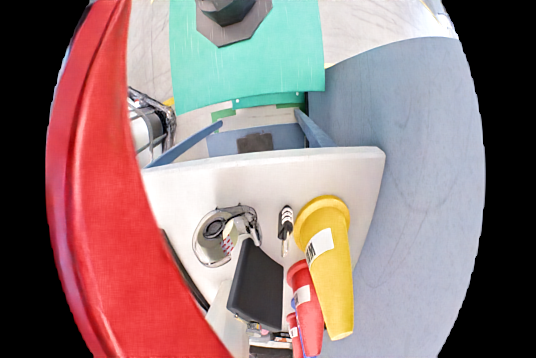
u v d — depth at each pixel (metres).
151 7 0.615
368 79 0.183
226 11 0.190
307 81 0.282
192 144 0.645
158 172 0.203
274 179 0.177
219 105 0.980
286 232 0.158
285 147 0.793
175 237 0.258
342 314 0.086
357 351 0.153
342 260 0.121
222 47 0.272
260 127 0.770
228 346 0.160
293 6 0.219
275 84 0.295
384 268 0.150
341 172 0.161
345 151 0.161
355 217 0.183
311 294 0.185
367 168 0.154
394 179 0.145
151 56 0.835
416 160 0.096
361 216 0.181
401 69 0.095
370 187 0.162
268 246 0.222
